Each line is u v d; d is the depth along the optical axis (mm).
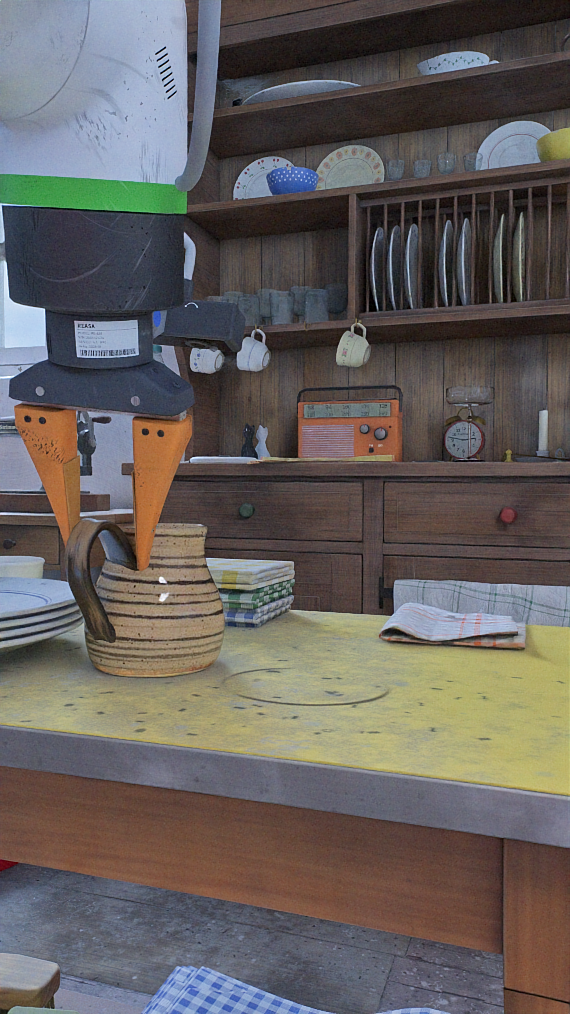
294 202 2012
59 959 1398
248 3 1999
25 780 468
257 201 2031
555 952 365
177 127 423
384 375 2181
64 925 1503
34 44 330
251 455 2120
